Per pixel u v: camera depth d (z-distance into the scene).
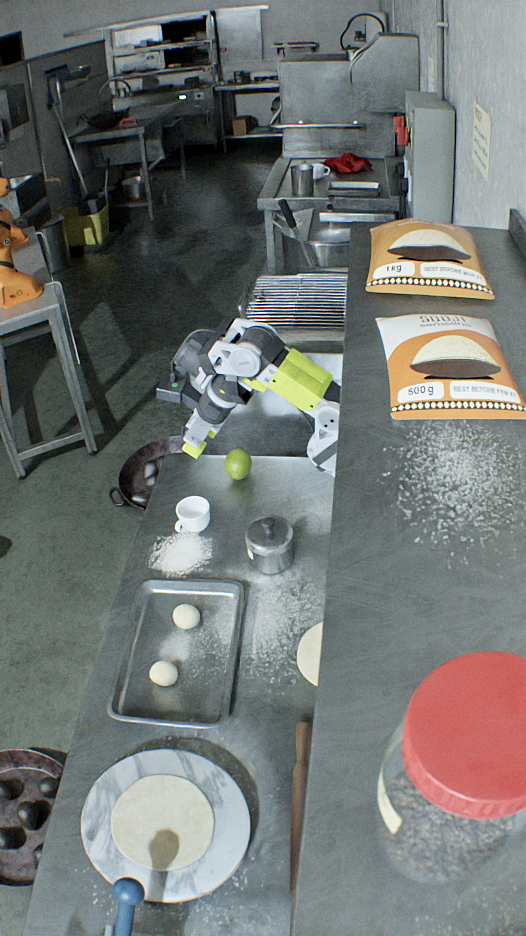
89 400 3.206
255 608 1.153
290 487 1.384
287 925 0.723
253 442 1.546
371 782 0.358
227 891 0.766
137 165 6.926
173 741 0.957
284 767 0.919
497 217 1.142
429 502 0.534
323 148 3.383
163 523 1.322
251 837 0.832
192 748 0.948
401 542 0.503
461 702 0.252
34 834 1.576
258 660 1.070
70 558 2.413
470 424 0.609
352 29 6.274
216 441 1.555
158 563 1.241
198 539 1.284
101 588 2.299
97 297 4.127
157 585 1.182
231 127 7.223
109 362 3.472
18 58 9.021
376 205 2.784
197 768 0.881
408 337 0.667
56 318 2.416
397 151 3.384
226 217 5.144
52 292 2.464
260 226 4.921
